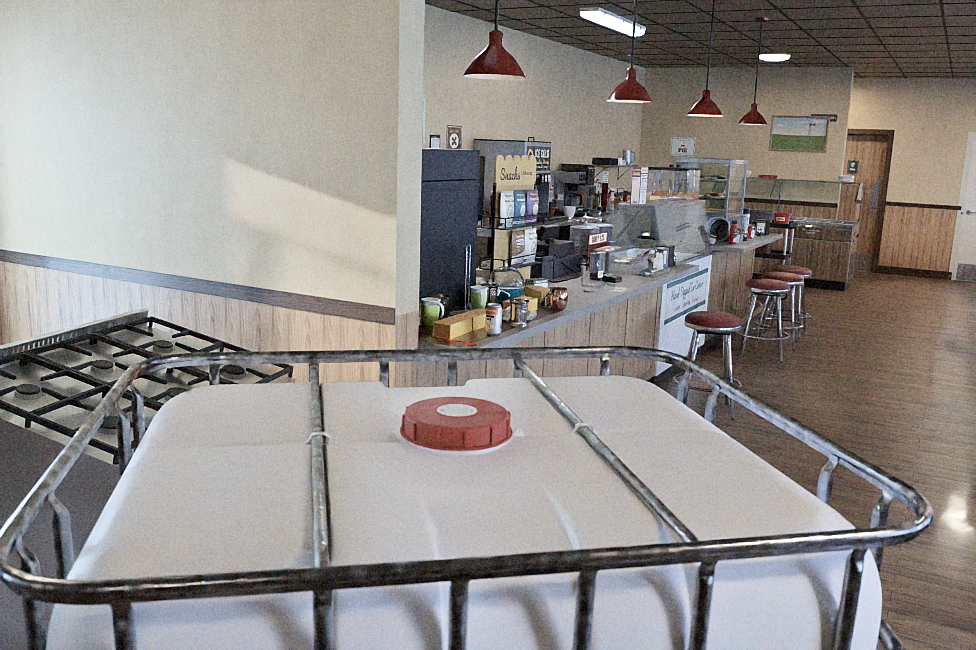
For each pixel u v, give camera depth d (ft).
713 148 39.336
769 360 22.959
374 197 9.807
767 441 16.427
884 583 11.020
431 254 11.799
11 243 13.536
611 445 4.854
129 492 4.092
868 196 41.607
